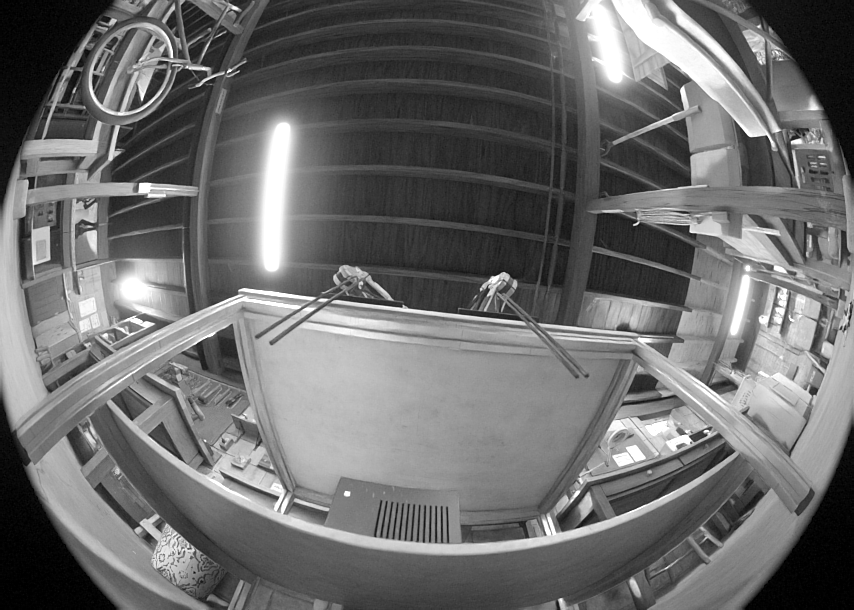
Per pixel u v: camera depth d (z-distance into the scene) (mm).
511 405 660
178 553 197
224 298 2033
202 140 1446
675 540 187
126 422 139
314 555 164
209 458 1097
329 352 624
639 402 2427
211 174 1844
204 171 1577
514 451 715
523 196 1931
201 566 221
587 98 1357
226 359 2338
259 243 2066
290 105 1690
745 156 413
